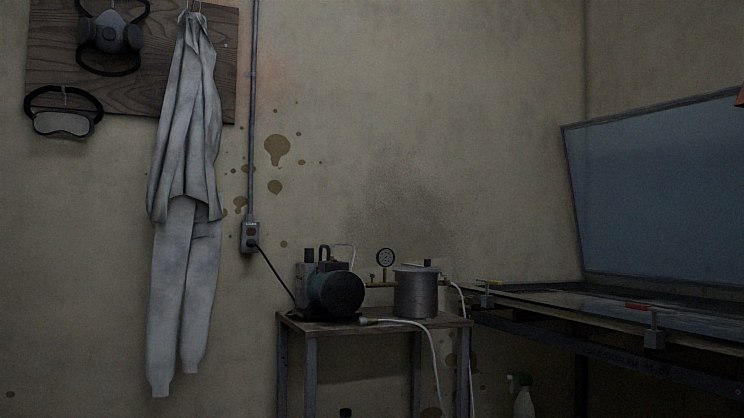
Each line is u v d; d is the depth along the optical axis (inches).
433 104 84.15
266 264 72.57
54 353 61.84
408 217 81.76
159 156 61.15
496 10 89.81
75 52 62.96
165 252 60.95
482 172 87.66
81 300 63.20
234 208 71.01
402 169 81.56
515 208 90.26
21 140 61.05
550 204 93.47
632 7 88.48
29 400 60.62
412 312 68.30
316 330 59.49
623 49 90.04
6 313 59.96
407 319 67.88
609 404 90.16
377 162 79.86
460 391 67.51
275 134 73.54
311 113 75.80
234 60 70.78
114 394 64.36
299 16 75.44
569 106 95.97
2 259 59.95
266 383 72.10
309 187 75.39
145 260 66.29
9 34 60.77
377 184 79.76
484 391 86.69
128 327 65.26
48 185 62.09
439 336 83.46
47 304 61.70
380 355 79.20
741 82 71.36
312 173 75.63
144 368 65.87
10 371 59.93
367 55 79.66
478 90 87.79
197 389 68.40
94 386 63.49
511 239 89.74
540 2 93.89
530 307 64.48
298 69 75.18
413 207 82.17
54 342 61.88
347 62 78.30
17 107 60.96
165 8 67.32
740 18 71.63
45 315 61.58
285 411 70.89
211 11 69.69
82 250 63.40
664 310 46.38
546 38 94.20
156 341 60.44
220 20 70.14
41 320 61.40
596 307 65.19
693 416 76.02
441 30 85.16
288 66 74.59
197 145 62.27
